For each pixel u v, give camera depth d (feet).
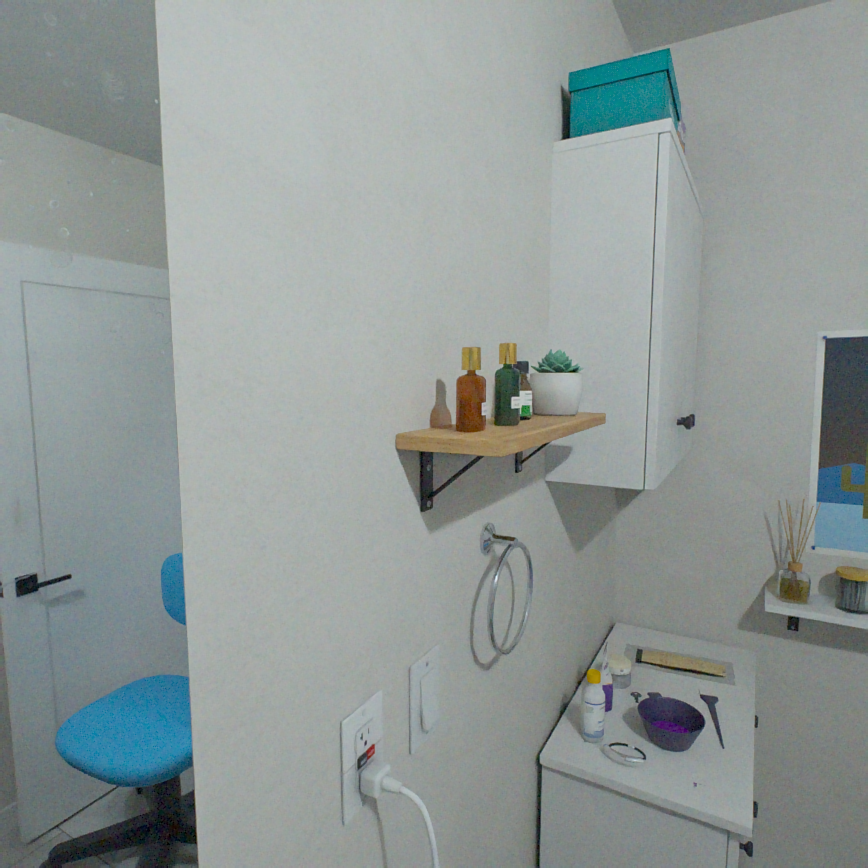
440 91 2.226
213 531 1.402
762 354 4.825
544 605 3.737
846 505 4.630
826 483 4.684
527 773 3.625
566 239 3.383
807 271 4.612
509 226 2.888
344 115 1.740
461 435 2.007
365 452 1.930
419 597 2.303
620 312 3.271
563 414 2.873
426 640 2.374
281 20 1.500
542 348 3.424
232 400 1.430
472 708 2.821
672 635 5.330
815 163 4.518
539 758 3.828
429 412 2.290
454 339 2.441
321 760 1.816
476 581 2.779
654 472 3.269
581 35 3.748
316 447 1.713
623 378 3.298
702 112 4.872
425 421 2.266
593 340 3.362
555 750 3.712
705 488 5.147
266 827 1.618
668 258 3.249
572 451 3.490
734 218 4.831
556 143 3.358
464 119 2.409
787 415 4.778
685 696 4.329
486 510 2.836
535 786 3.786
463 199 2.441
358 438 1.891
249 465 1.490
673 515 5.306
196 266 1.318
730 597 5.132
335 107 1.702
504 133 2.772
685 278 3.979
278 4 1.488
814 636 4.836
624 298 3.252
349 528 1.876
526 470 3.301
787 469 4.816
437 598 2.438
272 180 1.504
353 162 1.789
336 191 1.727
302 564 1.688
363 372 1.895
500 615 3.076
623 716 4.078
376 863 2.133
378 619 2.054
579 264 3.360
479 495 2.753
